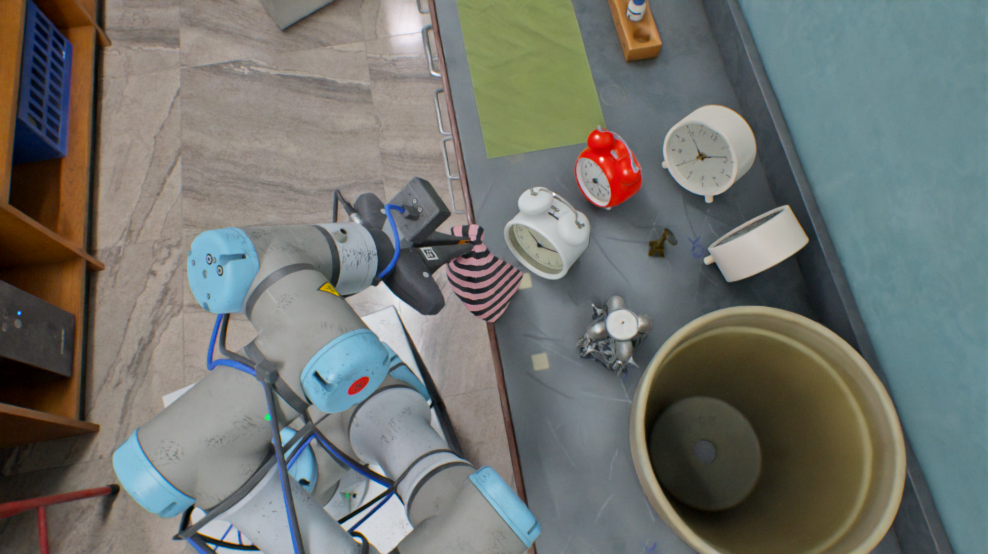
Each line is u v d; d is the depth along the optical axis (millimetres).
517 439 806
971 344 622
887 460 603
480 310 785
